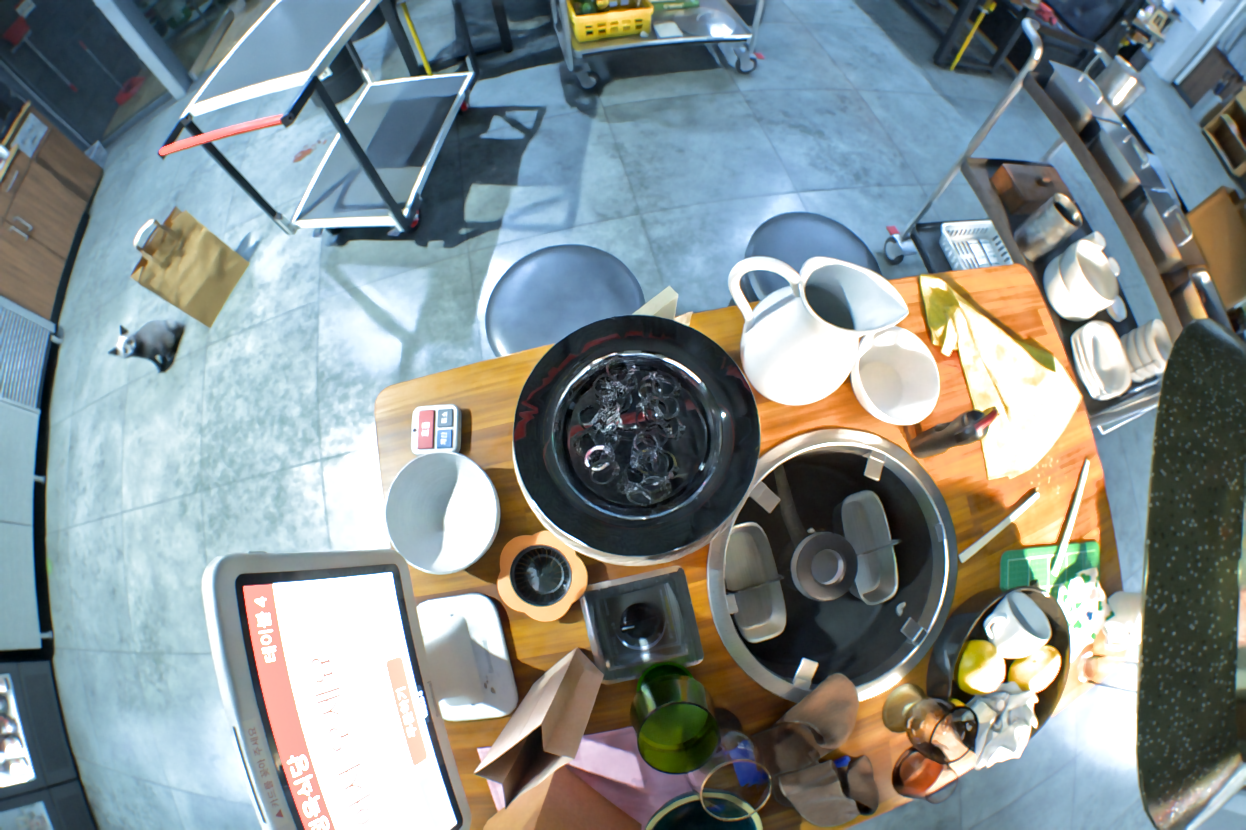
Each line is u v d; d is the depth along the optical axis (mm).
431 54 1879
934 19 1947
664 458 378
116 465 1429
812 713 527
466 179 1636
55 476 1435
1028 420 619
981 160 966
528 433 364
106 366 1557
